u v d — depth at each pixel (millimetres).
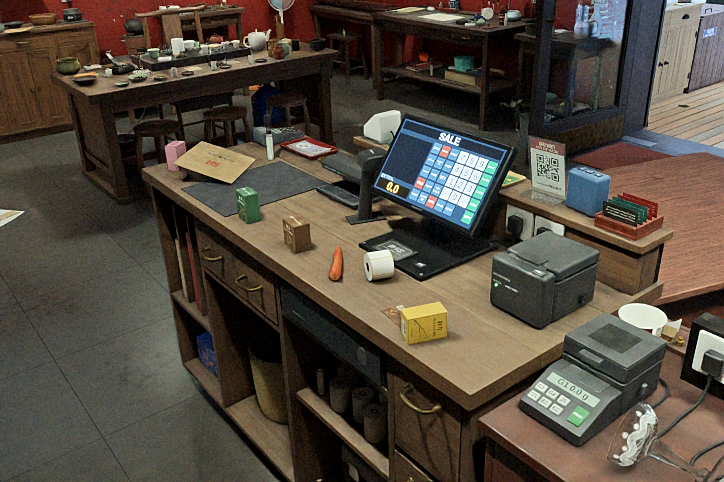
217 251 2040
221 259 2018
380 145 2079
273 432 2319
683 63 6073
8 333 3093
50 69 5592
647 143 5121
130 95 4146
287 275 1680
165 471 2311
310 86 5212
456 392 1261
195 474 2294
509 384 1299
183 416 2555
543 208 1628
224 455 2368
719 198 2289
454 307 1492
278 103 4796
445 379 1276
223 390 2403
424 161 1698
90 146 4641
